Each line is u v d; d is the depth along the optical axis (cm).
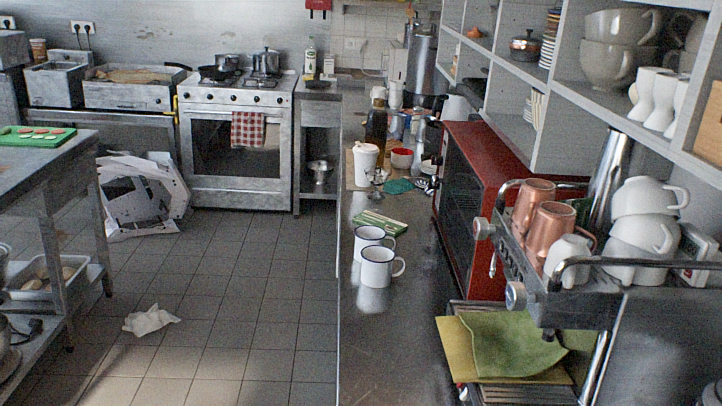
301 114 343.4
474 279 125.0
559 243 77.5
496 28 146.9
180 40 387.3
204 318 264.5
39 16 378.2
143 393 216.9
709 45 61.7
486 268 123.9
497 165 129.1
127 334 249.7
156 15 380.1
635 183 79.8
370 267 132.0
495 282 125.5
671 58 105.7
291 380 229.3
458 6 226.5
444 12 227.3
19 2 374.3
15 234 328.9
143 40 386.6
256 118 339.2
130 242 328.9
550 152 112.8
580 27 102.8
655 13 86.5
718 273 81.5
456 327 100.3
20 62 344.3
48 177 208.7
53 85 341.5
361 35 389.3
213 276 299.8
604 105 87.1
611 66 93.4
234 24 383.9
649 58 93.0
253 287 292.2
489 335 96.8
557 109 109.1
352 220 168.6
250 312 271.4
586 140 111.9
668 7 101.8
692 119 64.4
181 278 295.9
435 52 296.4
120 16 379.7
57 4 375.4
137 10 378.4
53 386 217.3
